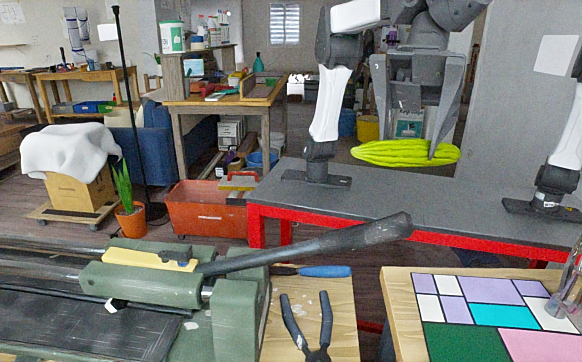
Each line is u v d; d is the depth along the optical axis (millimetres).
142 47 4457
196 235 2084
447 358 388
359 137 3866
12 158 2971
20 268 470
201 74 3531
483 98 2302
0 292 545
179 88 1938
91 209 2066
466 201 804
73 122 4786
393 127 3724
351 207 781
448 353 395
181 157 2179
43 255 648
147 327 494
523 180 1795
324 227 2182
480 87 2347
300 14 9205
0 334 465
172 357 460
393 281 533
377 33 5960
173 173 2399
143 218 2037
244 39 9679
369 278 1719
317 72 9922
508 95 1968
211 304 423
